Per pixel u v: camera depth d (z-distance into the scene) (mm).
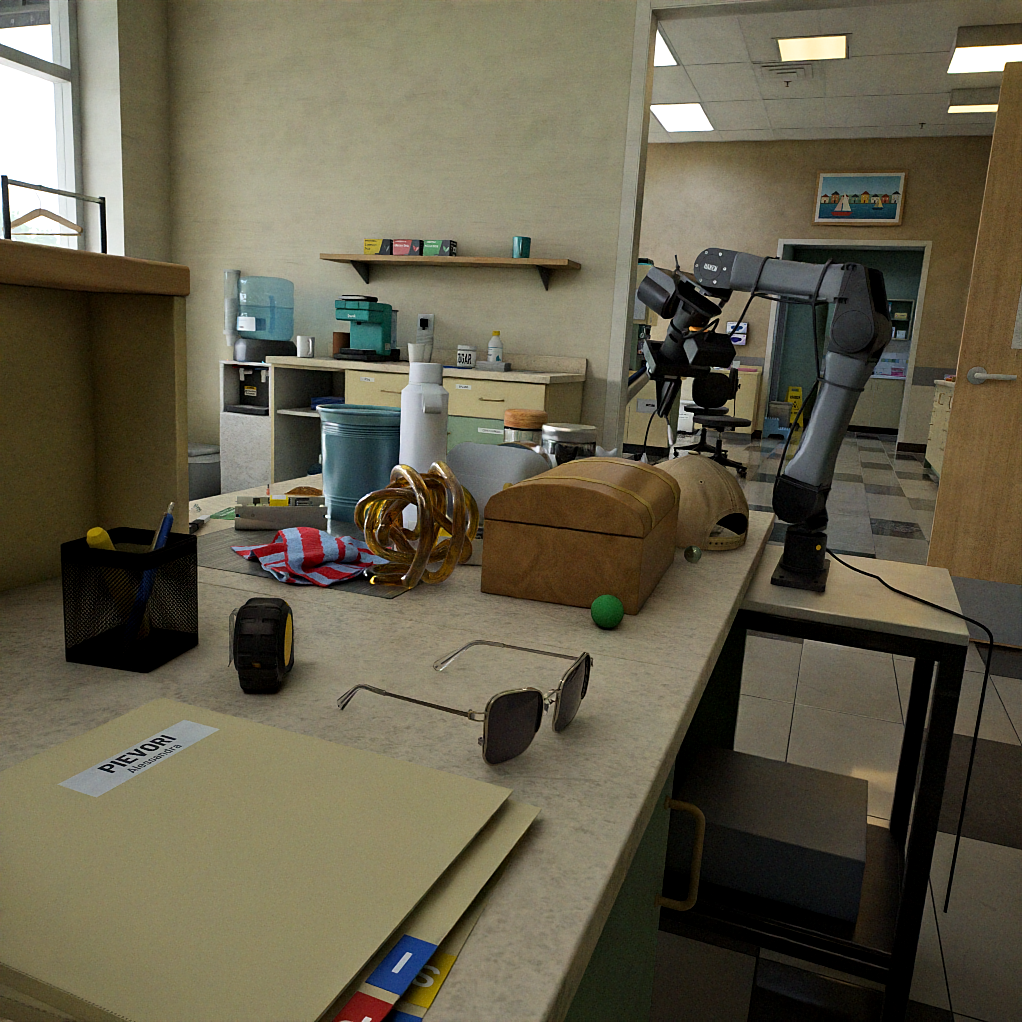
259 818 475
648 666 789
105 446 981
